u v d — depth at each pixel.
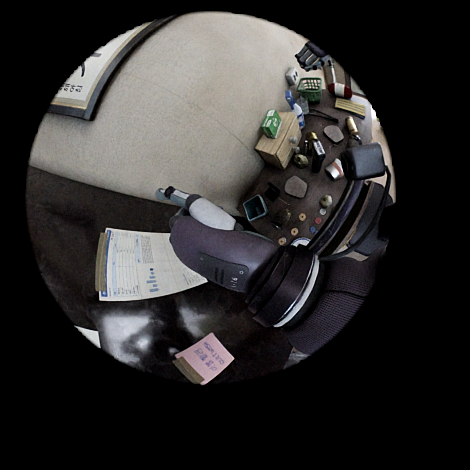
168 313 0.090
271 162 0.411
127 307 0.065
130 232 0.181
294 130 0.278
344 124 0.129
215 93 0.218
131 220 0.209
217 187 0.442
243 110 0.285
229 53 0.122
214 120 0.275
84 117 0.080
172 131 0.246
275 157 0.328
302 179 0.325
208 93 0.212
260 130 0.364
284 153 0.324
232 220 0.082
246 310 0.137
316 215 0.258
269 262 0.051
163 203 0.349
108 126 0.147
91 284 0.052
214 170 0.387
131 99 0.139
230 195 0.510
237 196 0.540
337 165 0.183
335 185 0.205
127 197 0.260
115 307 0.053
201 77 0.171
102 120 0.127
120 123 0.162
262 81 0.219
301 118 0.270
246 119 0.311
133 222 0.208
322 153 0.167
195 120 0.253
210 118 0.266
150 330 0.052
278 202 0.400
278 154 0.310
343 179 0.176
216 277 0.064
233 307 0.139
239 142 0.361
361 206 0.111
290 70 0.168
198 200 0.099
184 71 0.144
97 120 0.117
